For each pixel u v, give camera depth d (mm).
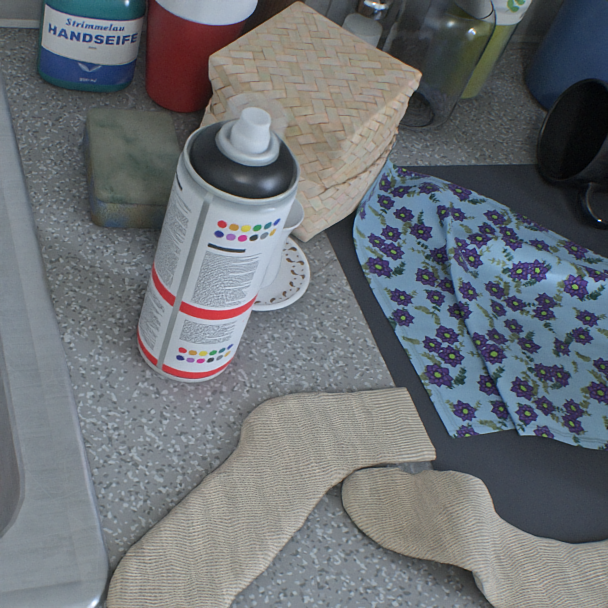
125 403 589
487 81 871
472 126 847
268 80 653
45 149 717
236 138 487
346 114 643
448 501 553
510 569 559
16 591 498
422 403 636
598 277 736
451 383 651
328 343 653
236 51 667
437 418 630
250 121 480
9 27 802
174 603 505
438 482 567
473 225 760
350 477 579
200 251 518
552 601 550
